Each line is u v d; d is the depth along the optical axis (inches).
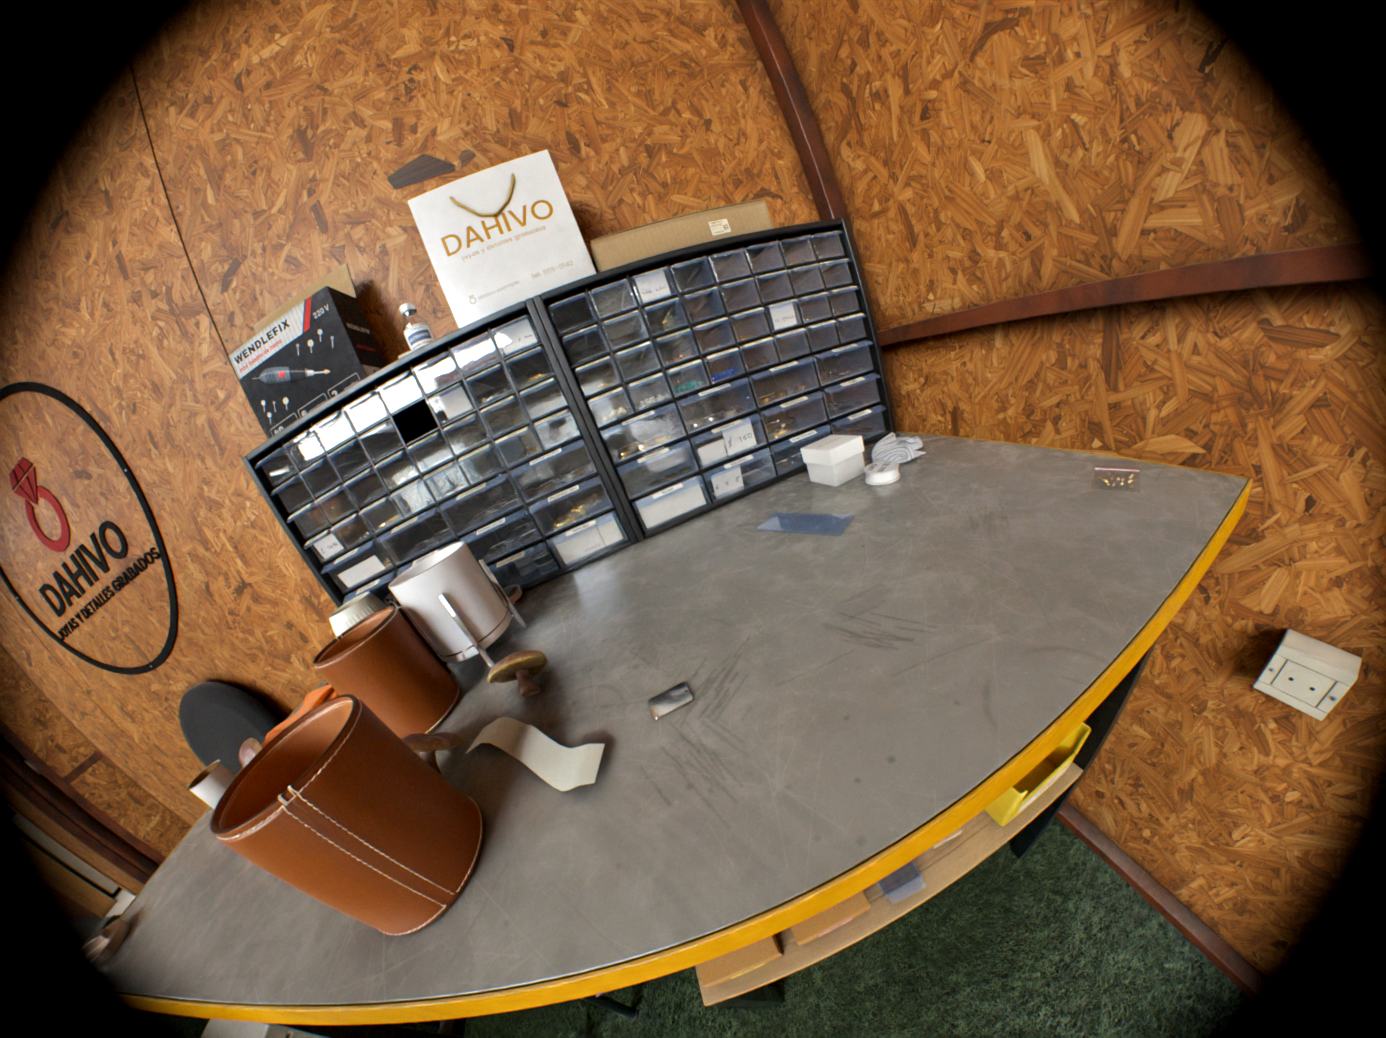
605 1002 17.55
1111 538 7.34
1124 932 12.54
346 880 3.82
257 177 12.32
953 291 17.71
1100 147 7.49
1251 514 7.77
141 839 27.30
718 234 16.81
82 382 11.46
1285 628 6.95
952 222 15.29
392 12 10.68
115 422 13.38
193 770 22.68
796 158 20.63
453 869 5.29
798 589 11.40
